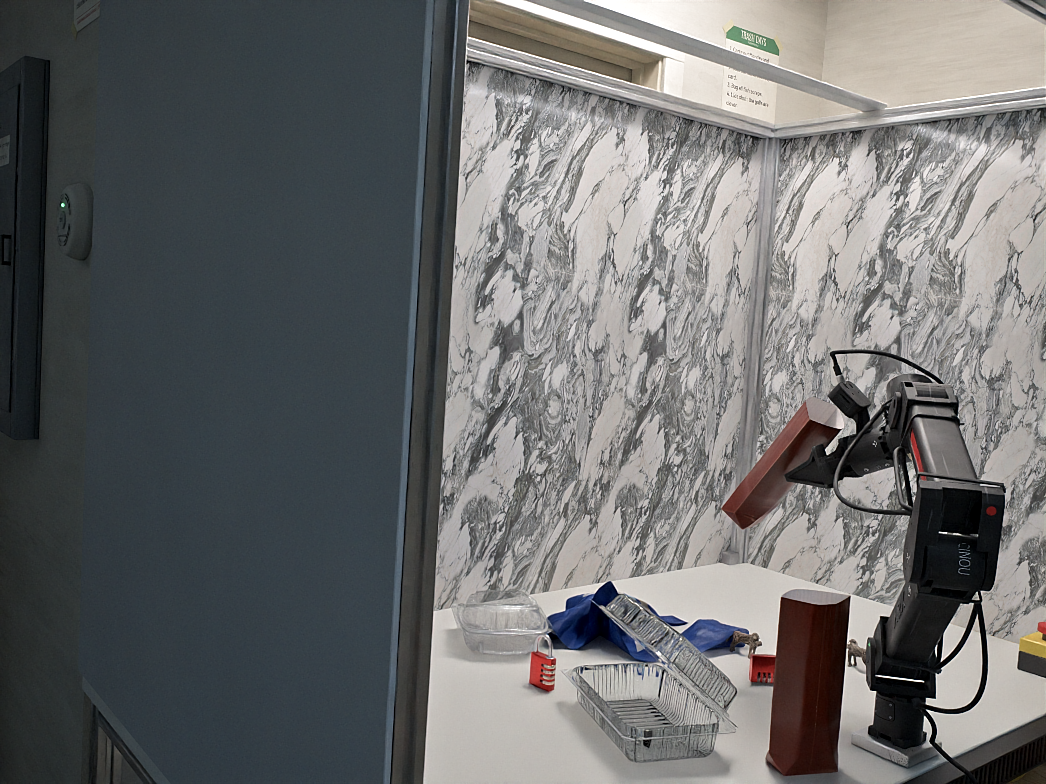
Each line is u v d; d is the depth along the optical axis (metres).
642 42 2.192
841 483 2.034
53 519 1.839
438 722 1.255
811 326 2.094
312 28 0.798
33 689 1.951
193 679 1.001
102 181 1.270
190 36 1.019
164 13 1.084
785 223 2.148
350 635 0.741
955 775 1.206
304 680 0.802
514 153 1.735
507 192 1.733
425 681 0.717
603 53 2.203
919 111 1.879
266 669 0.860
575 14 1.461
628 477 1.996
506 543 1.809
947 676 1.553
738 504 1.443
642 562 2.046
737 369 2.182
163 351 1.079
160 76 1.093
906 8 2.466
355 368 0.738
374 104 0.718
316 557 0.786
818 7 2.615
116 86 1.224
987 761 1.252
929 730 1.333
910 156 1.918
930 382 1.333
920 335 1.899
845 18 2.601
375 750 0.711
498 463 1.779
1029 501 1.736
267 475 0.861
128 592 1.173
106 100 1.258
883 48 2.515
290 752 0.822
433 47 0.670
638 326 1.972
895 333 1.940
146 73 1.132
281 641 0.837
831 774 1.180
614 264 1.914
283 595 0.834
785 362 2.146
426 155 0.675
